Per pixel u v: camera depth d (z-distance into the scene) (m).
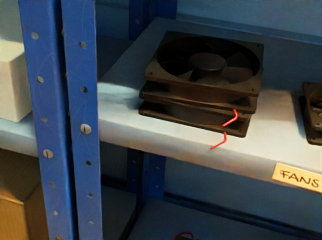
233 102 0.475
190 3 0.726
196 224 0.901
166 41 0.539
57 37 0.456
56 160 0.541
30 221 0.683
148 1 0.715
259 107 0.523
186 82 0.462
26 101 0.565
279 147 0.463
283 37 0.710
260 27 0.713
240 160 0.461
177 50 0.555
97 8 0.783
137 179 0.893
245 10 0.705
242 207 0.923
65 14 0.429
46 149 0.536
